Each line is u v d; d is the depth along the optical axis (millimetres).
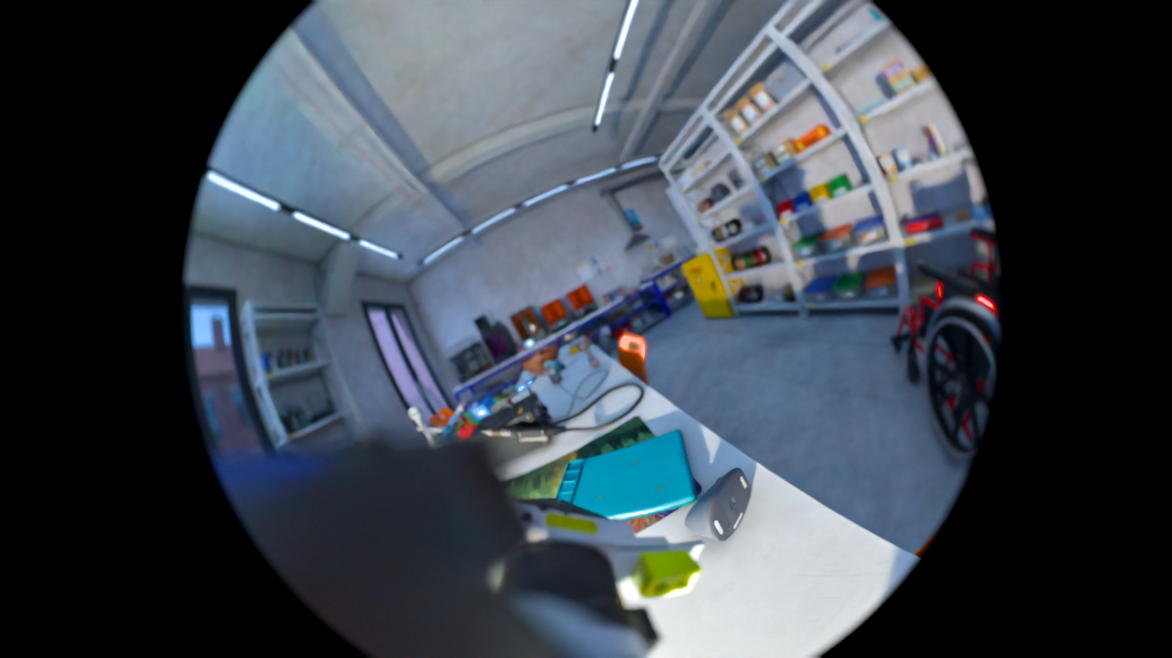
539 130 2215
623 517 270
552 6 754
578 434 636
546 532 72
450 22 550
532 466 555
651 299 4569
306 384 1000
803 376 1013
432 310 4228
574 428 617
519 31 921
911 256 471
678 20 1055
